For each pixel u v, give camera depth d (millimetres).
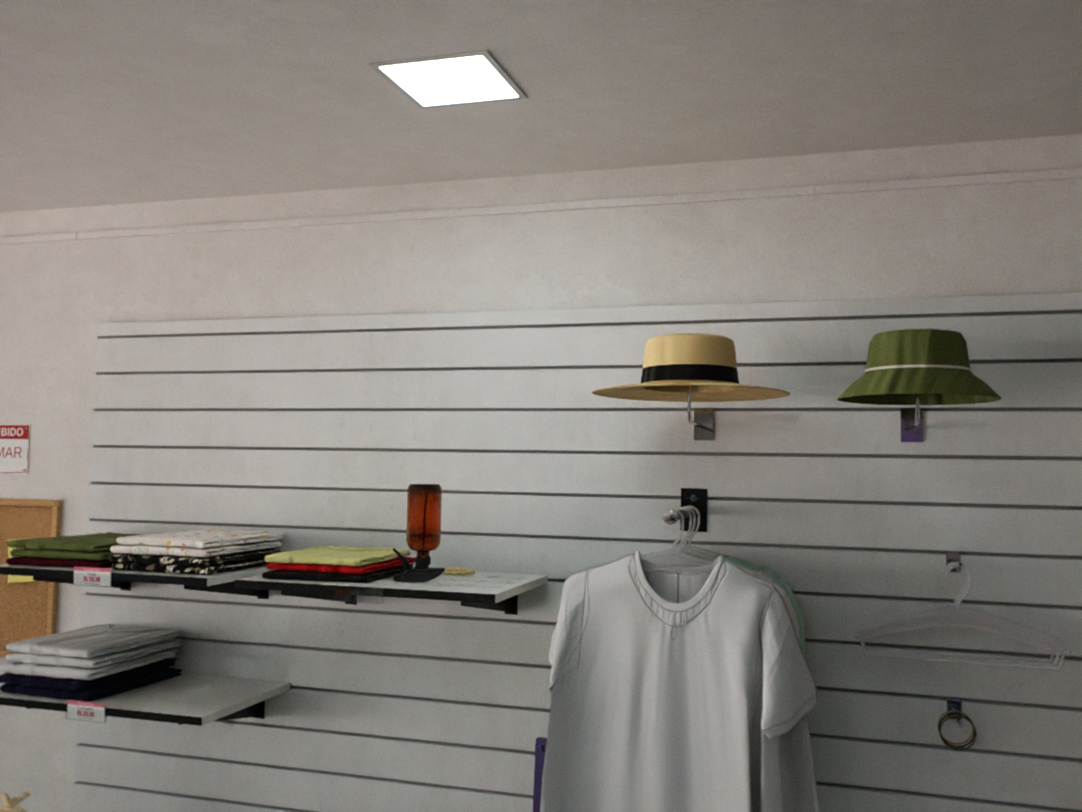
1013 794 2037
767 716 1862
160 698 2347
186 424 2668
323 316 2567
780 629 1911
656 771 1948
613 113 2015
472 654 2394
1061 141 2102
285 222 2627
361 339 2531
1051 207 2100
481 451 2433
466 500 2422
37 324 2857
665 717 1952
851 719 2136
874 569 2140
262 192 2649
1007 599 2062
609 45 1694
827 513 2175
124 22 1642
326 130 2149
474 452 2438
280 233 2642
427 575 2168
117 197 2727
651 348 2040
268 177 2509
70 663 2332
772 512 2209
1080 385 2046
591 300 2381
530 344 2398
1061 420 2052
